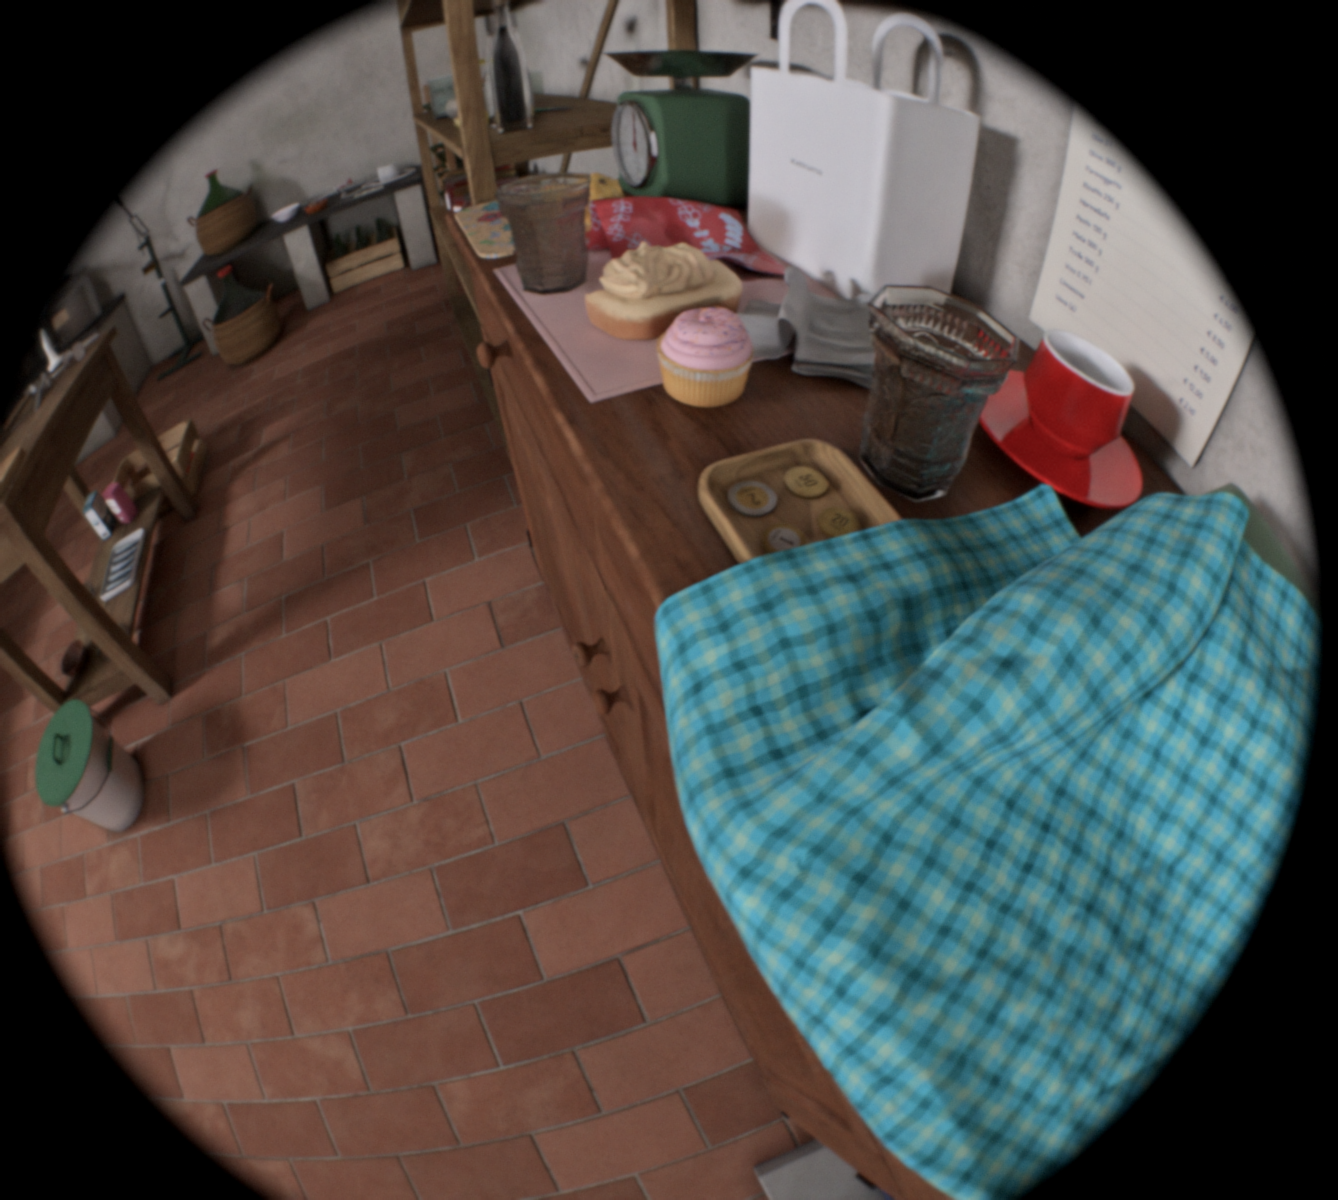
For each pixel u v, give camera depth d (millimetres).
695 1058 873
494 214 660
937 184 360
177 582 1555
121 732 1251
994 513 319
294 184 2344
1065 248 347
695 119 528
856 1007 187
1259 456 249
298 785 1182
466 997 942
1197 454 309
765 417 371
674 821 656
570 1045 893
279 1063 821
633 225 498
